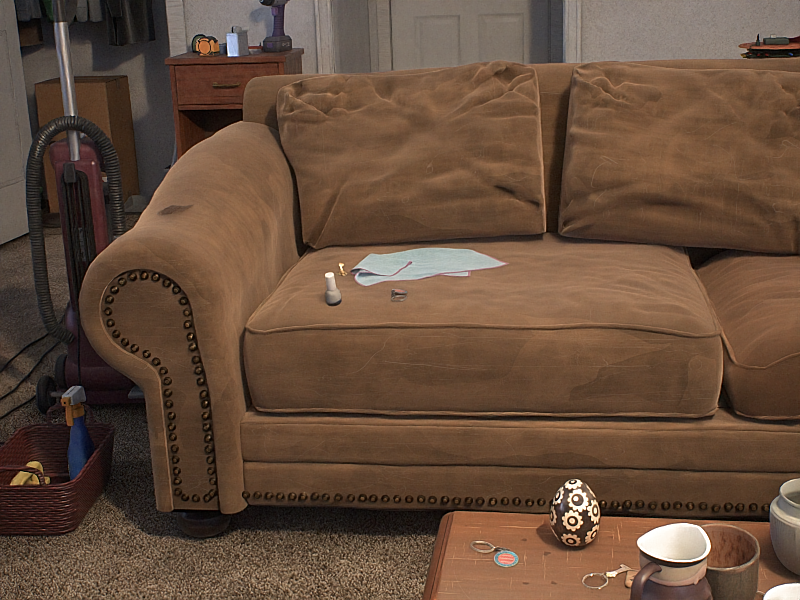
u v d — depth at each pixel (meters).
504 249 2.582
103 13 5.048
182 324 2.145
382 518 2.378
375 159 2.587
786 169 2.467
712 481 2.115
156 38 5.411
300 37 4.600
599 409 2.115
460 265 2.446
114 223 2.812
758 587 1.352
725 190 2.461
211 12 4.615
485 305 2.170
